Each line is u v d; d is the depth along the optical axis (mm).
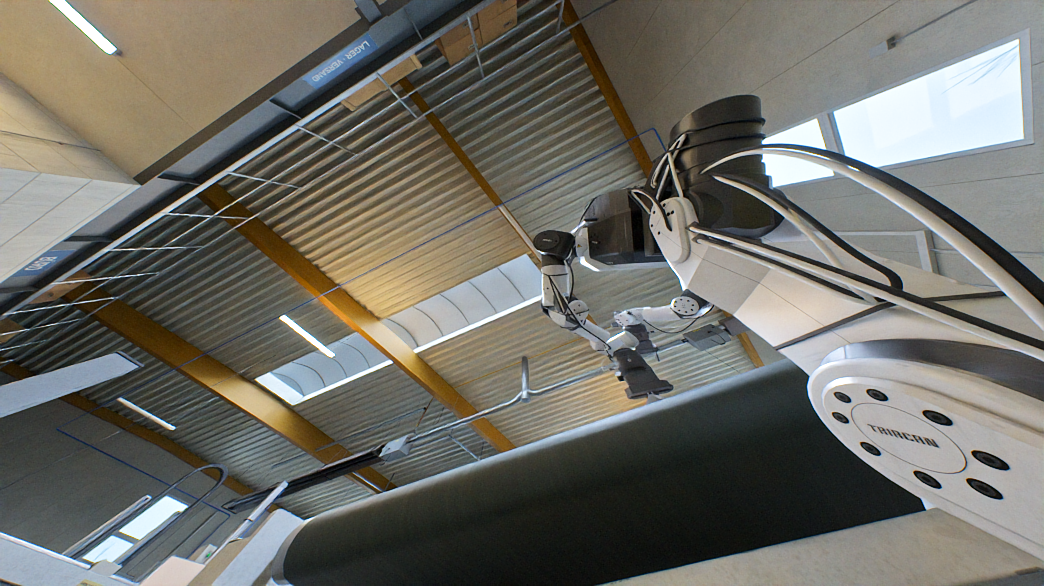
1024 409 108
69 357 7098
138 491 7476
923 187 2204
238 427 8358
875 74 2018
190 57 2178
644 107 4358
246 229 5254
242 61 2189
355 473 7842
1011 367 121
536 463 435
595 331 704
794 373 380
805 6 2092
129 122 2352
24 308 6463
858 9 1885
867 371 157
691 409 400
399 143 5164
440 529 429
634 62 3914
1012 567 248
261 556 534
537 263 6306
